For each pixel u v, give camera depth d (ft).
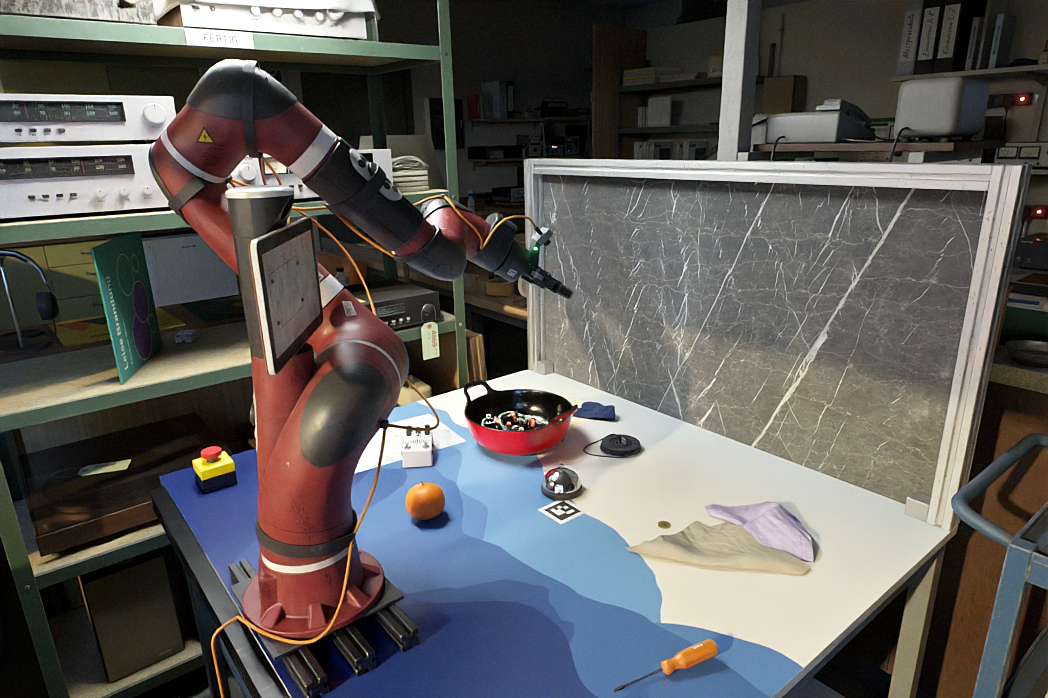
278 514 2.984
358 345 3.137
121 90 14.031
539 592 3.511
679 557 3.703
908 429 4.135
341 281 7.720
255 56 5.939
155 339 5.798
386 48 5.561
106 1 4.449
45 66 13.171
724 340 5.070
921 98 4.626
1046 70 9.222
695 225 5.057
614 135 15.396
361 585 3.350
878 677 5.646
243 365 5.418
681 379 5.483
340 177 3.337
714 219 4.915
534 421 5.298
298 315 2.943
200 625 5.139
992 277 3.505
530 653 3.097
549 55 21.904
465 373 6.837
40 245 13.085
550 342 6.726
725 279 4.949
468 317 9.080
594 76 14.628
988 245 3.492
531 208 6.320
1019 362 4.316
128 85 14.087
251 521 4.240
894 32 11.302
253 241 2.451
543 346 6.789
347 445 2.919
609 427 5.480
